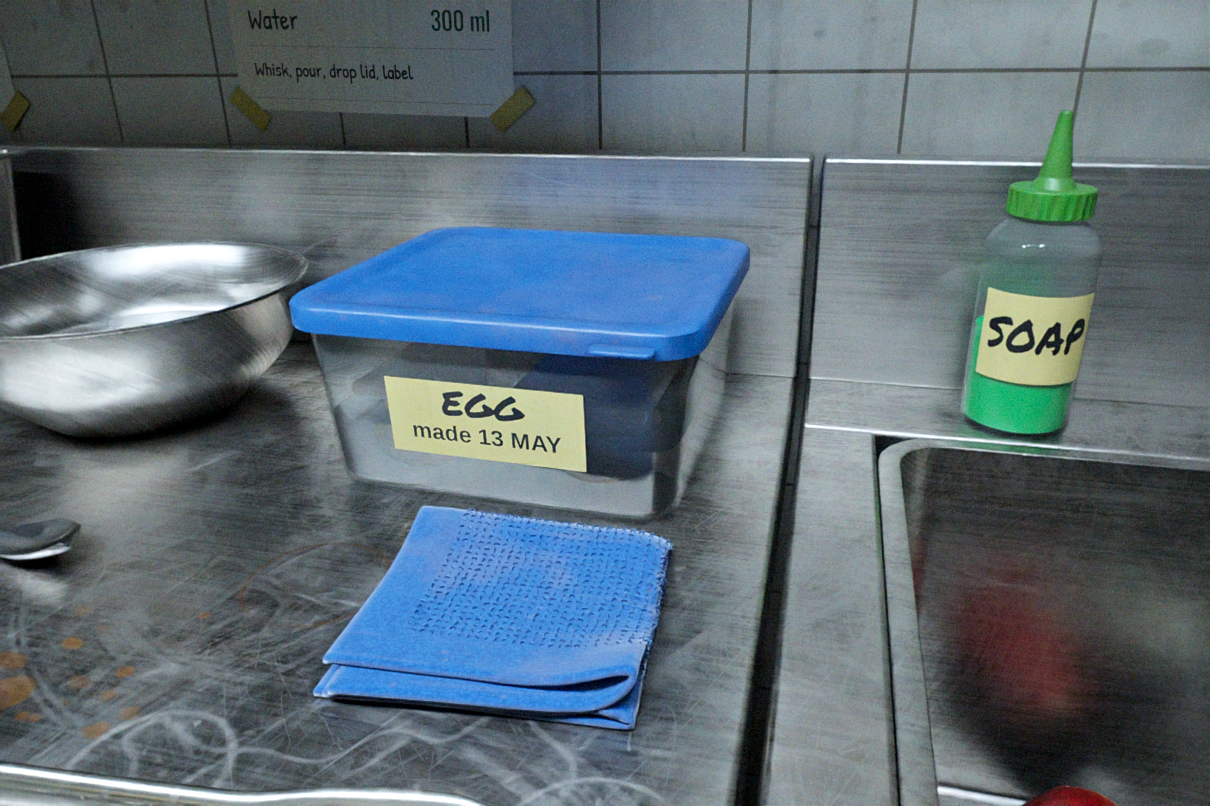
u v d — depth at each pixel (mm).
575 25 597
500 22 608
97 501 475
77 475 503
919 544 547
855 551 417
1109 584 527
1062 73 537
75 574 411
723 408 574
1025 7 529
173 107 696
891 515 448
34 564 419
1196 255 529
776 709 322
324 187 657
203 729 318
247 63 665
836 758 300
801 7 559
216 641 364
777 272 596
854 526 437
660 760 301
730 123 596
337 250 674
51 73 712
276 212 675
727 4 569
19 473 507
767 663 756
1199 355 550
